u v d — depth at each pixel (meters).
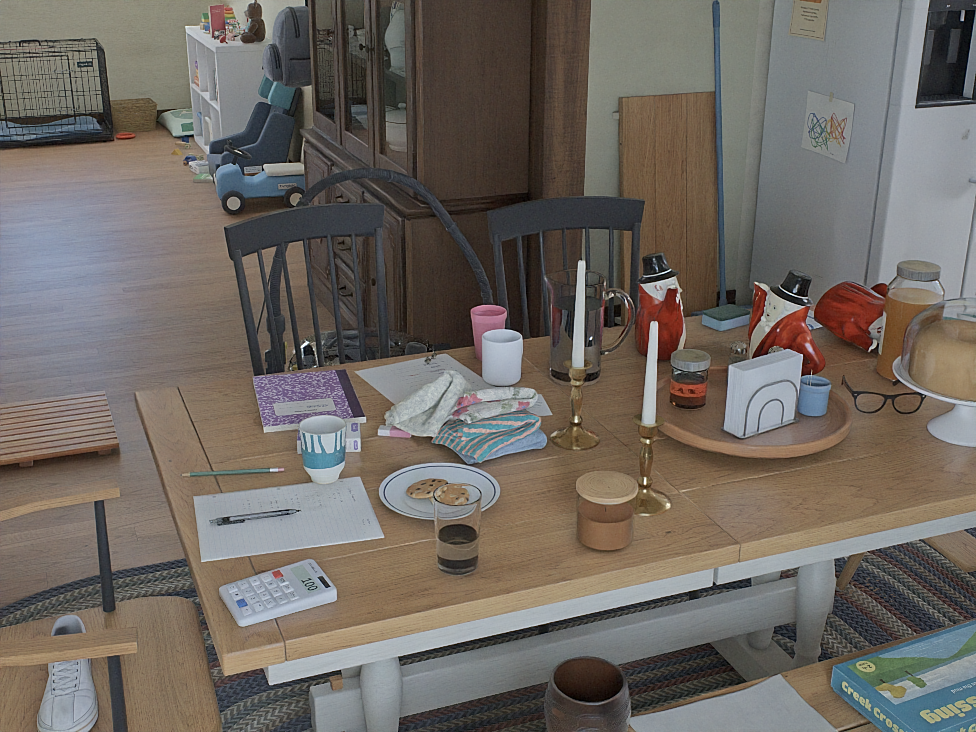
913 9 4.063
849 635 2.978
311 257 5.348
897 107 4.190
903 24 4.110
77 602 3.094
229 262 5.836
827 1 4.459
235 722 2.661
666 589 1.946
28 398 4.310
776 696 2.017
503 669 2.392
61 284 5.510
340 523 1.945
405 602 1.735
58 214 6.644
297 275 5.652
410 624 1.712
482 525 1.942
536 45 3.914
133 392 4.365
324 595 1.721
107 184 7.293
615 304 5.017
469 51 3.887
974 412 2.241
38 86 8.757
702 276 4.914
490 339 2.500
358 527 1.933
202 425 2.289
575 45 3.884
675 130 4.719
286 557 1.848
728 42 4.788
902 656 2.046
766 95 4.892
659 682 2.803
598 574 1.808
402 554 1.857
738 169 5.010
